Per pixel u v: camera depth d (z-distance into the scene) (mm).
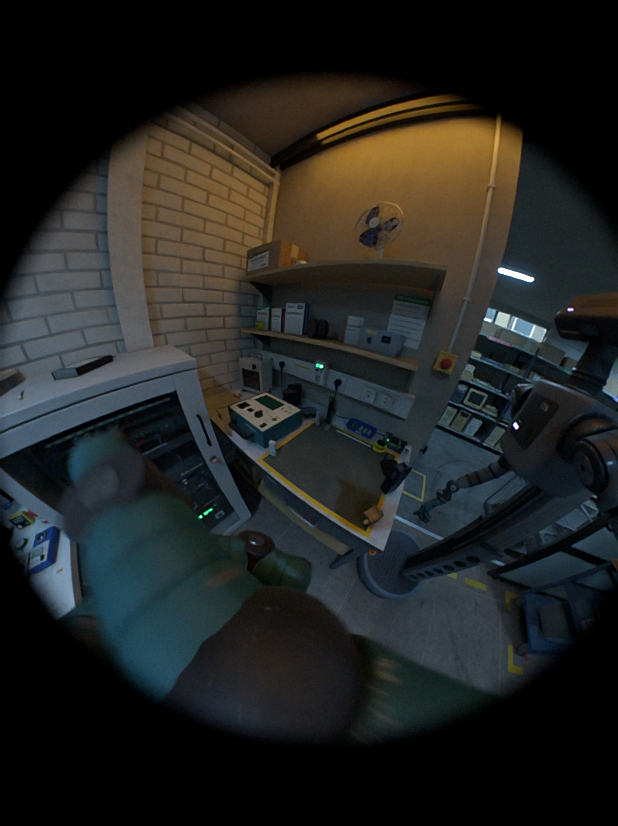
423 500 1315
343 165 337
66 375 174
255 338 1020
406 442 738
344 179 376
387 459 623
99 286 247
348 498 472
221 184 347
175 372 350
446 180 230
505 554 757
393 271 396
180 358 376
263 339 973
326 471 559
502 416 1841
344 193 414
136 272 316
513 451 254
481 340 1992
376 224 345
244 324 901
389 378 703
